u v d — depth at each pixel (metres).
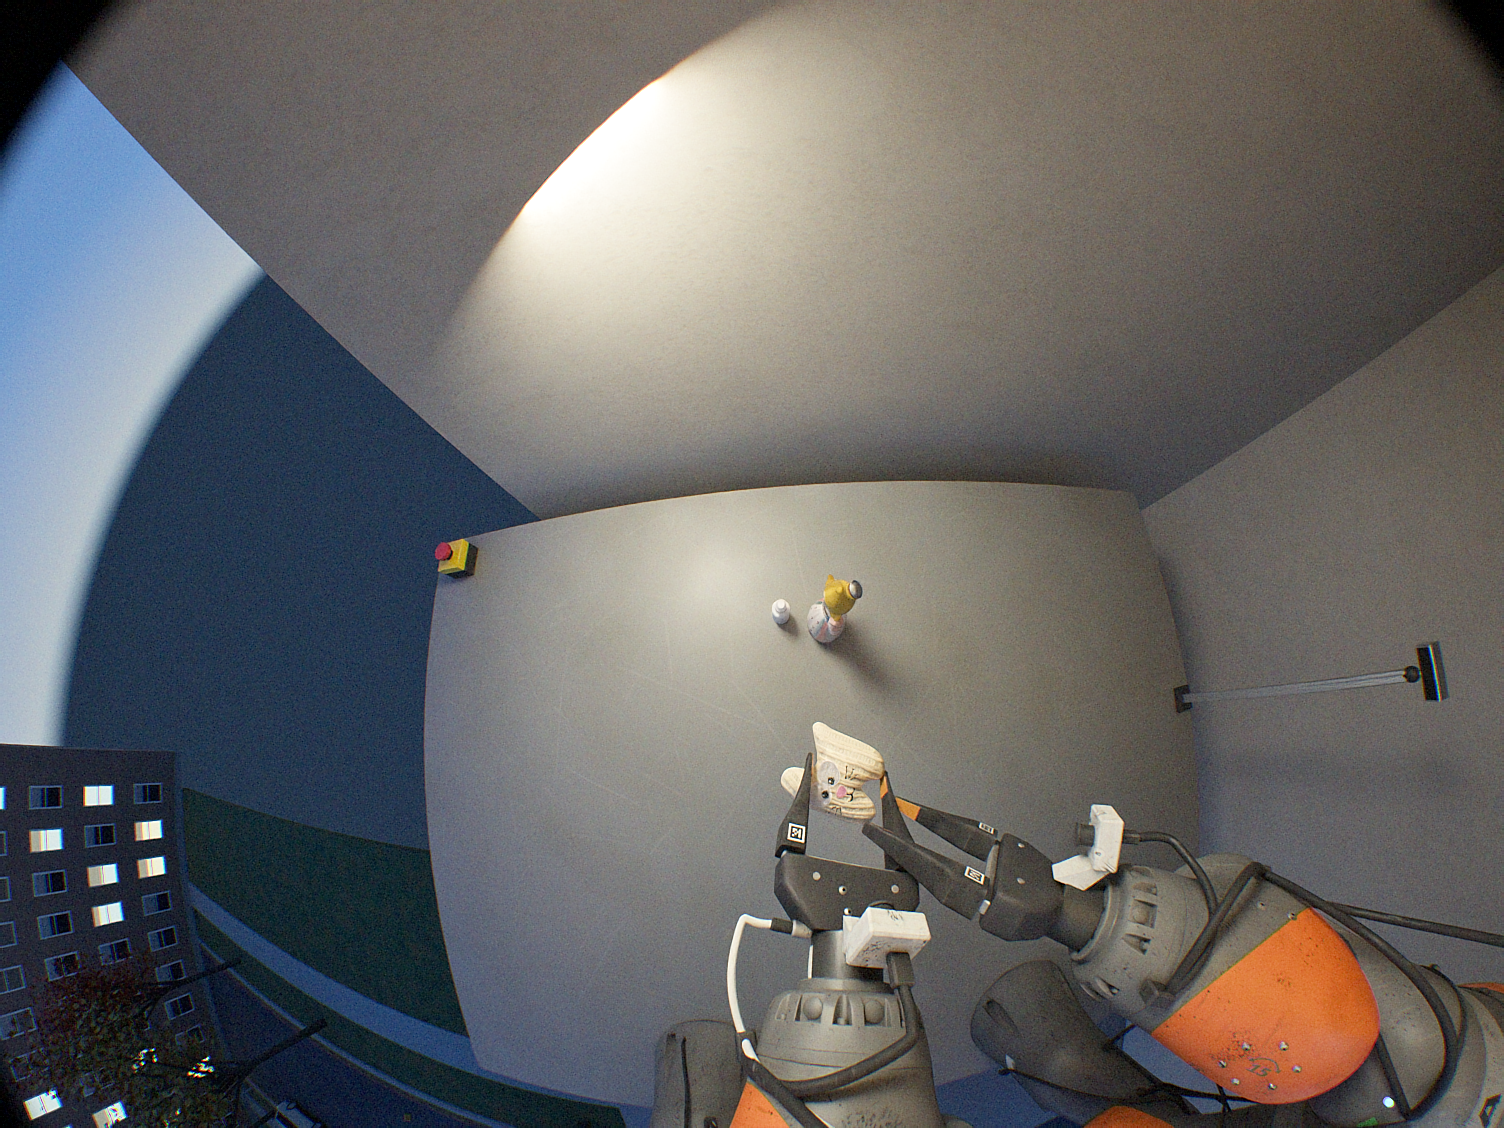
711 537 0.667
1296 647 0.583
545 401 0.488
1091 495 0.704
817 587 0.645
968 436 0.740
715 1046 0.417
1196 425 0.620
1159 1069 0.704
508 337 0.360
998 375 0.554
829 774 0.307
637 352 0.450
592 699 0.599
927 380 0.573
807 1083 0.094
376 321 0.248
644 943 0.502
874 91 0.162
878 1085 0.095
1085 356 0.483
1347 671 0.410
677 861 0.540
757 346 0.481
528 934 0.494
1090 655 0.616
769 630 0.628
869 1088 0.094
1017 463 0.854
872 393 0.603
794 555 0.659
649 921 0.513
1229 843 0.772
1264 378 0.399
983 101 0.155
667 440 0.655
